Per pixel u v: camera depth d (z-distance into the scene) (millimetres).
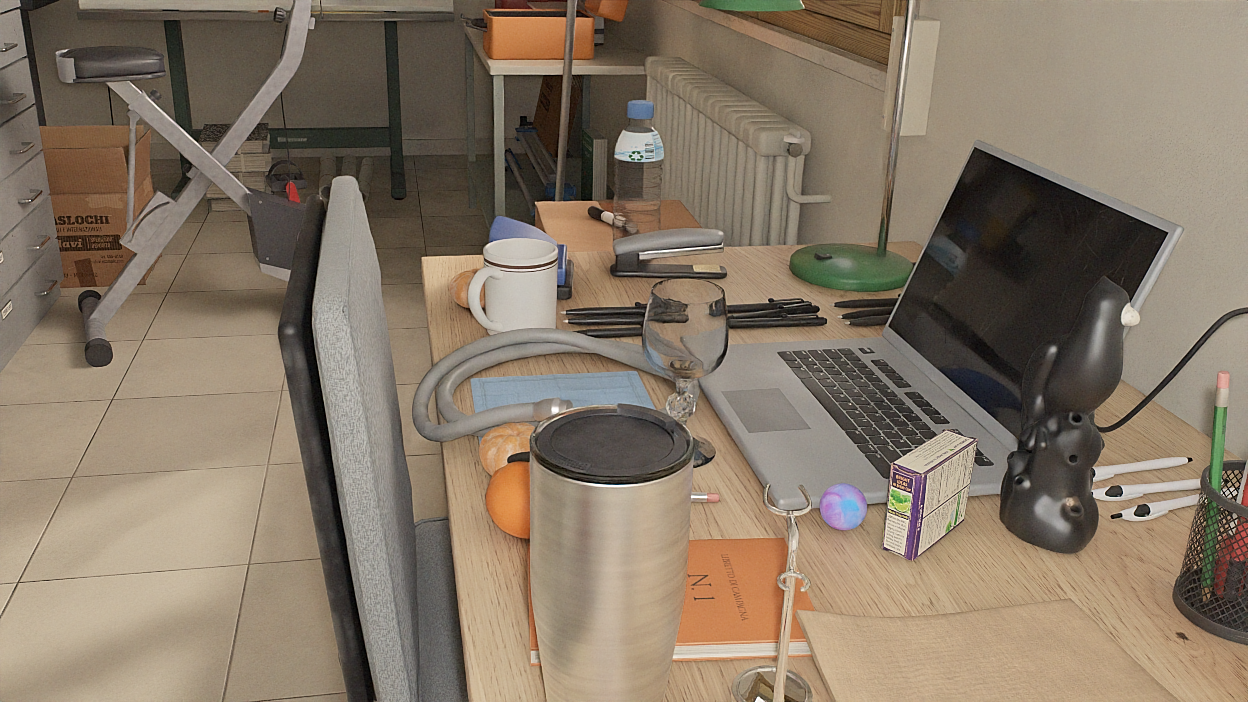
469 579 804
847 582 813
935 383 1113
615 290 1393
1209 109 1131
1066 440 837
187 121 4559
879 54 1887
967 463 867
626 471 579
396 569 954
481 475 946
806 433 1006
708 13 2739
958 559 845
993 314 1055
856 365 1153
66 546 2164
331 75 5172
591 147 3705
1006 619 768
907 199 1805
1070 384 813
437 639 1174
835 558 842
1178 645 753
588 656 615
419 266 3806
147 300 3433
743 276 1456
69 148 3343
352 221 1059
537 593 624
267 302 3444
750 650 729
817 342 1212
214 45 5031
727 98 2434
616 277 1439
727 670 717
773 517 895
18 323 3000
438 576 1283
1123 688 703
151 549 2161
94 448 2537
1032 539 863
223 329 3228
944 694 694
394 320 3329
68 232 3459
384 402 951
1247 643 754
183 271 3695
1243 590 745
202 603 2004
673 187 2812
